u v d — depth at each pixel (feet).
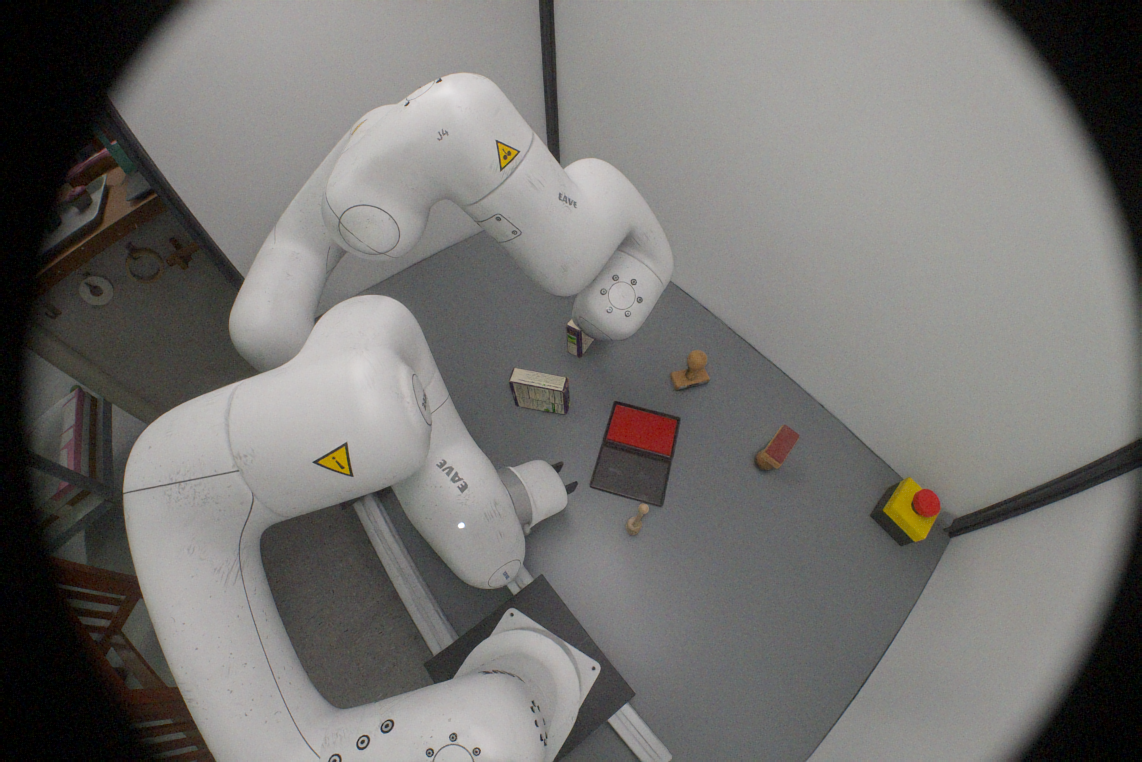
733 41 1.332
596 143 2.343
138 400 3.064
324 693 3.035
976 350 1.253
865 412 1.861
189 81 1.153
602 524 1.748
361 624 3.393
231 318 1.028
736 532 1.729
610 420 2.006
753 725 1.316
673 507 1.791
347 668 3.173
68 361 2.359
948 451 1.555
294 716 0.552
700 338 2.316
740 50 1.337
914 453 1.722
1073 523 0.988
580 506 1.790
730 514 1.773
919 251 1.259
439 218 2.521
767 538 1.713
